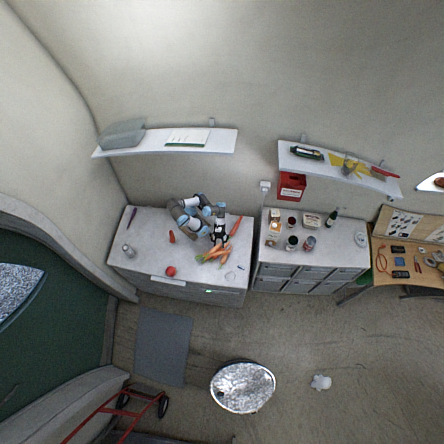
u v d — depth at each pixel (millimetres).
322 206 1621
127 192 1795
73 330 1260
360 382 1624
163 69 800
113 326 1984
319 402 1552
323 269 1518
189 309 2188
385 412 1539
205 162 1411
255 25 596
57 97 791
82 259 1217
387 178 1045
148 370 1771
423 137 854
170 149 1059
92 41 705
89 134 1084
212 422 1494
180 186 1654
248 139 1206
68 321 1215
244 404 1094
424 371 1691
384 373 1661
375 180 1023
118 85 859
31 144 715
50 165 805
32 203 741
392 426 1509
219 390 1167
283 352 1919
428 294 1718
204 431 1462
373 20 576
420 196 1211
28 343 984
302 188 1325
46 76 759
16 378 990
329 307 2140
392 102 741
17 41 710
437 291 1755
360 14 567
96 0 628
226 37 640
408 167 1021
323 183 1407
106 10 635
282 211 1701
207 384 1733
